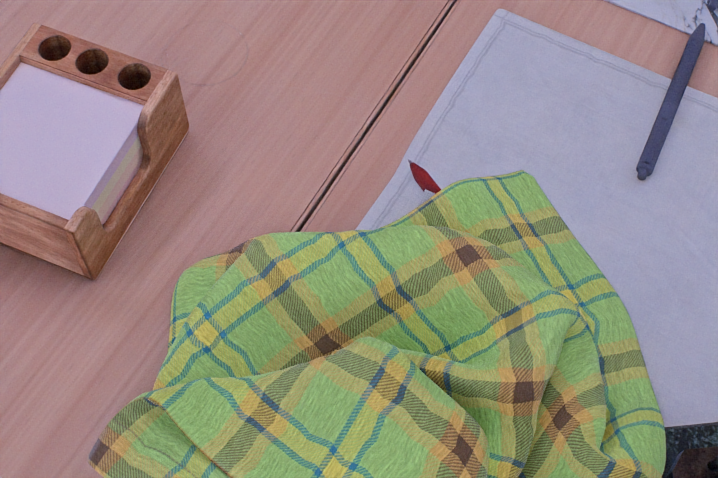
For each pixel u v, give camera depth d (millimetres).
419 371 580
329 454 560
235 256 648
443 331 629
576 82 756
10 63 685
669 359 652
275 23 782
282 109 744
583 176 717
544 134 734
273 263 628
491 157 724
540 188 708
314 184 714
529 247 668
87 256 651
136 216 700
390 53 769
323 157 724
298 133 734
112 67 684
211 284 654
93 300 670
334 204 706
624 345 649
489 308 617
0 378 643
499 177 703
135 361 649
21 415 632
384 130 736
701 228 698
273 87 753
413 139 731
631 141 731
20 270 680
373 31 779
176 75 683
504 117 741
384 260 623
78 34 776
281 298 627
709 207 706
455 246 623
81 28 779
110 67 684
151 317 664
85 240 641
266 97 749
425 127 736
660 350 655
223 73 759
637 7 790
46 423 630
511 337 608
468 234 639
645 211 703
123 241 691
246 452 566
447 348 633
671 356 653
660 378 646
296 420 570
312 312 630
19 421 630
